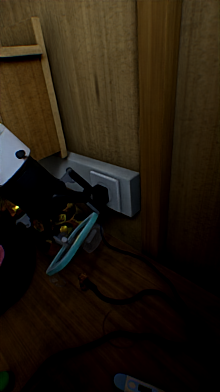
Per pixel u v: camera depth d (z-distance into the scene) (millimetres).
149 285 442
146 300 416
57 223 465
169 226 472
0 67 376
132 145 438
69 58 445
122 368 330
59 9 406
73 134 557
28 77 416
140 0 268
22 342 375
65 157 568
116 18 339
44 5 426
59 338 374
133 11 316
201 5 260
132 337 359
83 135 531
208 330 361
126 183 445
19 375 336
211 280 459
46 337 378
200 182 371
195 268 476
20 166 296
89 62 415
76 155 572
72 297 437
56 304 427
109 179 464
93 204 404
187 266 491
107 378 321
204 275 467
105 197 479
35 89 433
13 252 502
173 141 370
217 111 301
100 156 524
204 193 375
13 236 543
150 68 299
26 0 453
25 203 325
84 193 391
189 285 432
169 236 487
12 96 405
